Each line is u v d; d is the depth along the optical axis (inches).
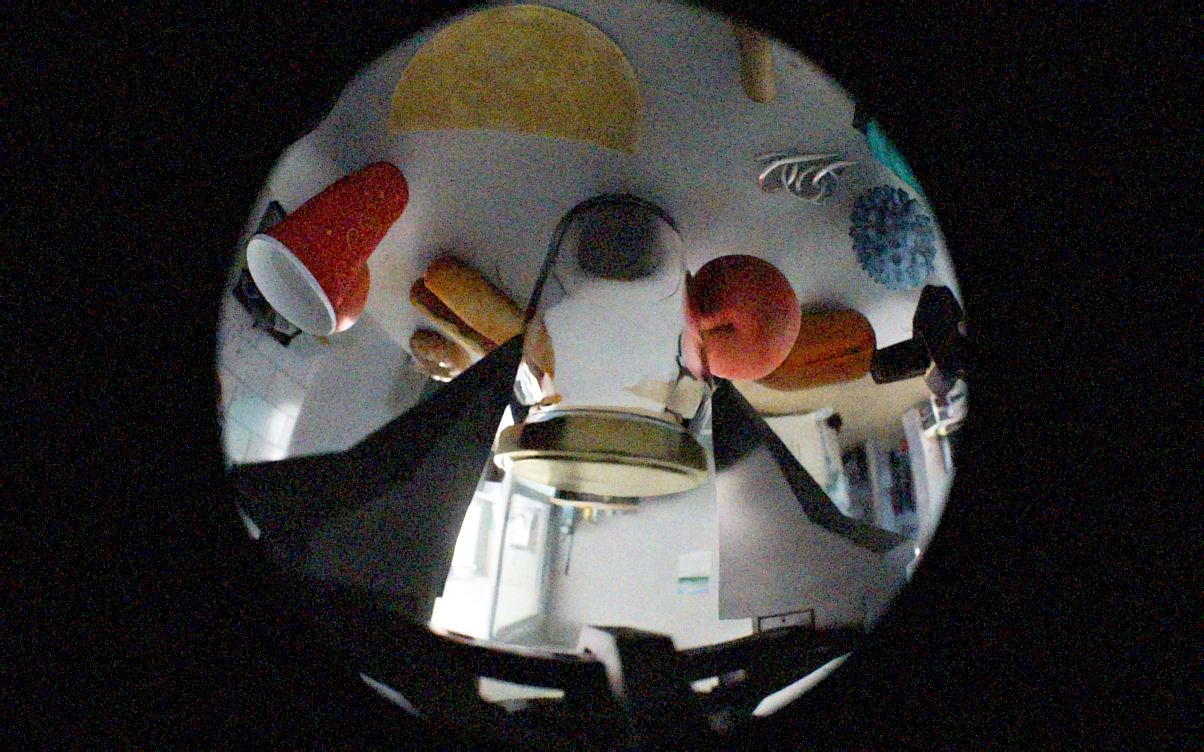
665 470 2.98
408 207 6.10
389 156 4.59
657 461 2.79
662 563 84.04
